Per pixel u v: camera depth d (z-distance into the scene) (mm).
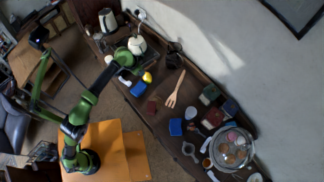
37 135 1482
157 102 855
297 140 476
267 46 416
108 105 1748
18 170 558
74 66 1982
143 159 1498
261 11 341
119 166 720
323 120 291
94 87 390
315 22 171
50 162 1166
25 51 906
